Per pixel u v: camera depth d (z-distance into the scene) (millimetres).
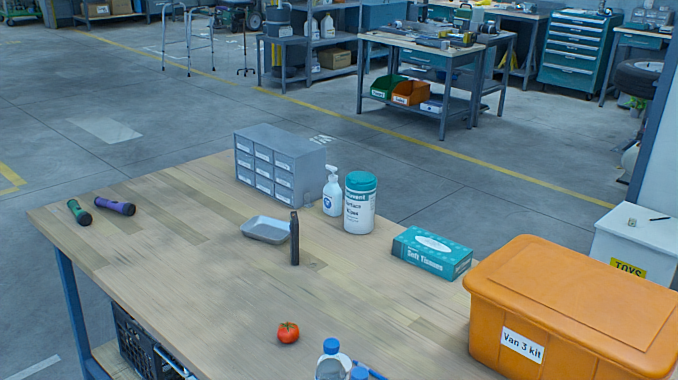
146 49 8242
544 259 1376
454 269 1659
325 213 2042
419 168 4595
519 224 3791
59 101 5888
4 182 4118
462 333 1469
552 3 6892
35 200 3880
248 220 1916
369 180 1839
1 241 3391
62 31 9251
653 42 5767
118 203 1979
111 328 2717
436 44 4949
